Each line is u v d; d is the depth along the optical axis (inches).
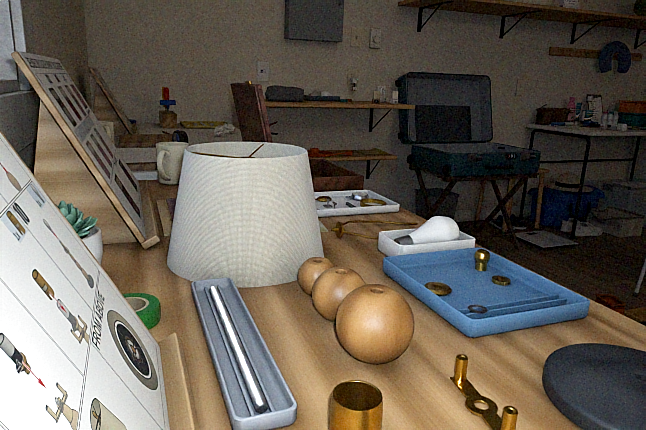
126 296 21.49
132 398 12.37
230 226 24.44
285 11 114.28
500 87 141.53
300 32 113.79
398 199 138.84
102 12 102.01
